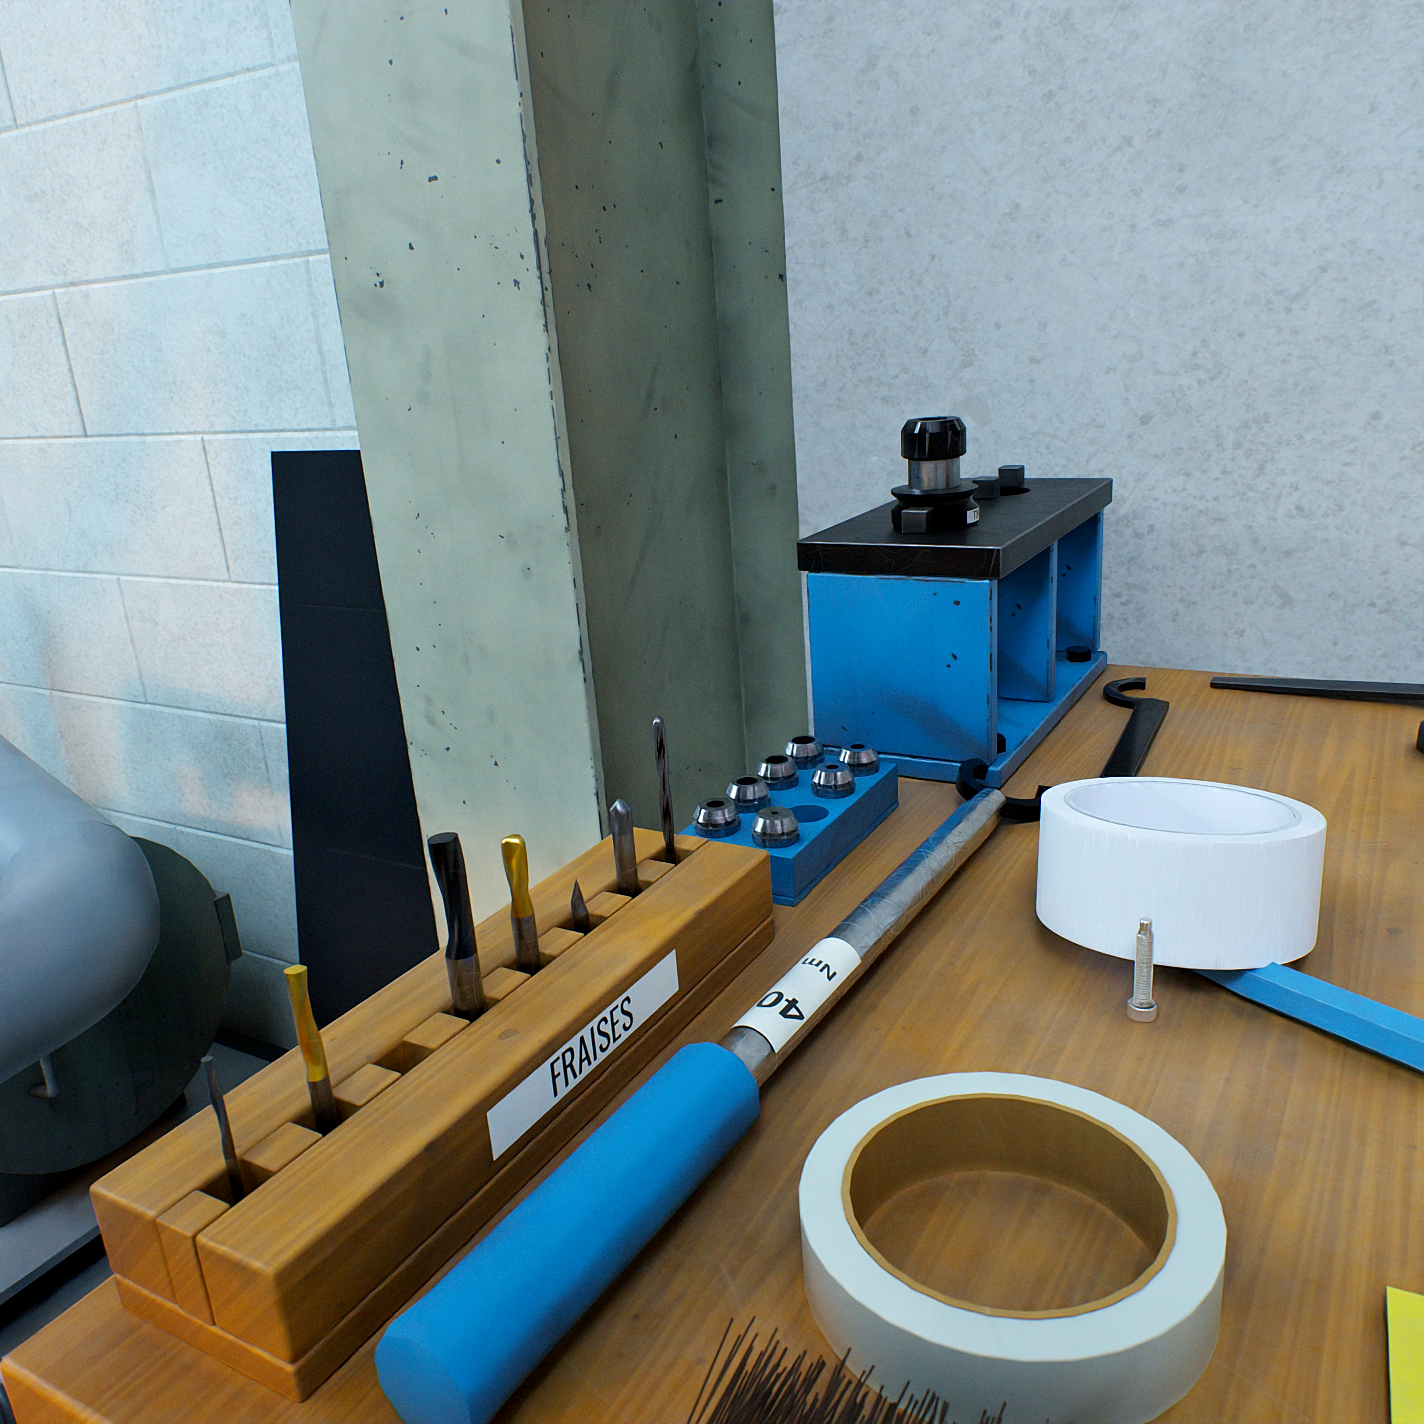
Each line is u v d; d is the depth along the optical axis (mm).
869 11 788
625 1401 286
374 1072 352
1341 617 758
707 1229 338
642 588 1104
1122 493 801
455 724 967
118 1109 1560
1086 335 782
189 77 1430
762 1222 339
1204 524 781
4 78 1593
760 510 1209
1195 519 783
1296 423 738
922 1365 270
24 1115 1451
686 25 1076
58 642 1928
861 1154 327
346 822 1556
